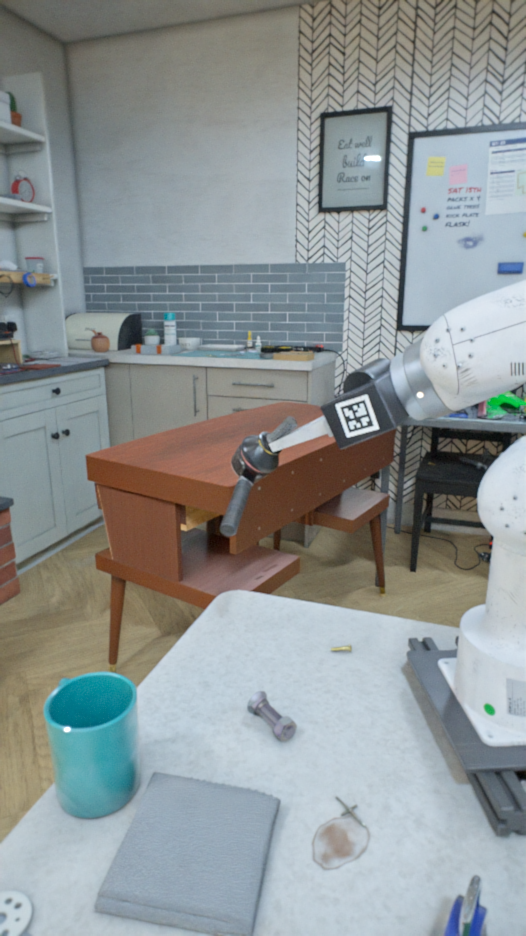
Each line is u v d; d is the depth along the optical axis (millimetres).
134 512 1608
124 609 2294
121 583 1785
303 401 2665
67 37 2999
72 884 454
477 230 2654
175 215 3125
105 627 2169
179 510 1532
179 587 1576
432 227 2713
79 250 3350
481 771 517
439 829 501
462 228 2672
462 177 2618
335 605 2324
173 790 523
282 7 2686
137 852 468
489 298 464
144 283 3286
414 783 549
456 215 2666
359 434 559
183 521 1537
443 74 2552
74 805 505
